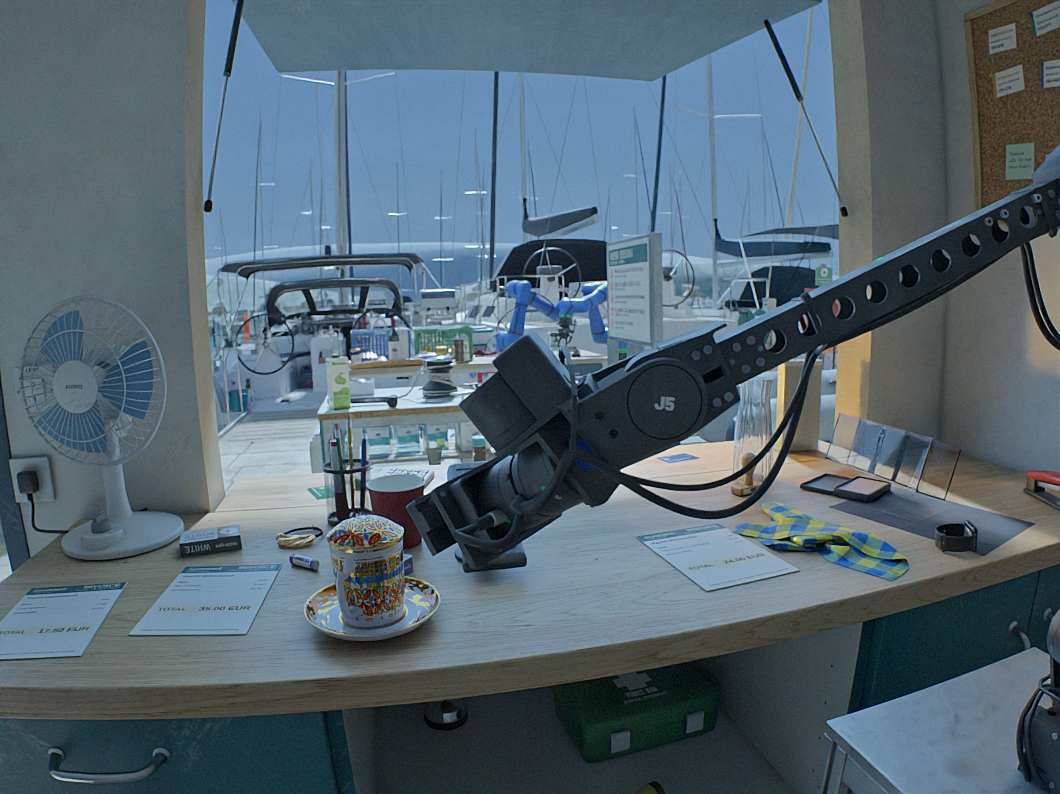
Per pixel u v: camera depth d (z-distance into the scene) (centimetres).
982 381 132.8
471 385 304.0
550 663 66.1
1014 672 65.9
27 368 98.1
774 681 101.2
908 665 80.9
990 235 39.5
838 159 141.9
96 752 58.2
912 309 44.5
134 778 55.5
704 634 69.8
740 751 105.6
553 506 46.5
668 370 41.4
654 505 113.5
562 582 83.6
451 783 100.9
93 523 89.3
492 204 1924.0
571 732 110.7
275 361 898.3
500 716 120.1
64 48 93.2
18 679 55.4
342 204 1384.6
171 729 59.7
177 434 109.5
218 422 774.4
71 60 93.9
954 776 51.2
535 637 69.6
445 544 51.2
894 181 133.5
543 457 44.9
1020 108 111.6
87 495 107.1
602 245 1235.3
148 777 59.9
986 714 59.3
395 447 459.5
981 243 39.7
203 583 81.8
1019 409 122.7
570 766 104.9
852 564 83.4
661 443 42.3
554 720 118.4
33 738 56.3
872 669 80.1
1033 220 39.3
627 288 298.0
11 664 57.9
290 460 531.3
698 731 110.6
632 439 42.5
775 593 77.0
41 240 98.2
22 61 91.6
